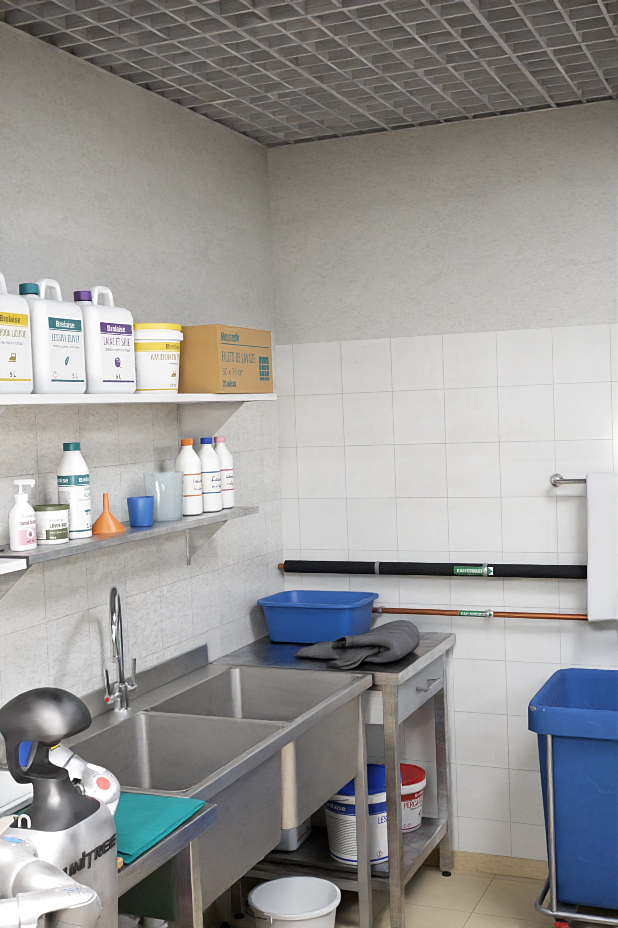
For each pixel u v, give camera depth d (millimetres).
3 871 1600
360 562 4294
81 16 2889
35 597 3017
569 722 3482
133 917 2930
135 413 3489
